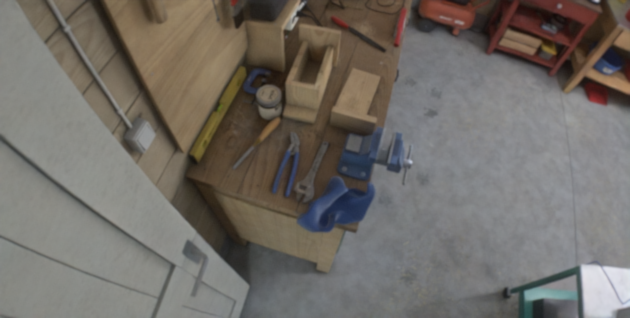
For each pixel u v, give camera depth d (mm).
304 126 1260
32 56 300
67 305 443
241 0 1106
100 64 623
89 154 435
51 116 350
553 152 2329
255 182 1139
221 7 991
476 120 2442
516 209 2084
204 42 964
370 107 1316
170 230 747
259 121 1264
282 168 1155
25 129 315
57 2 469
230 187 1126
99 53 610
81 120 404
